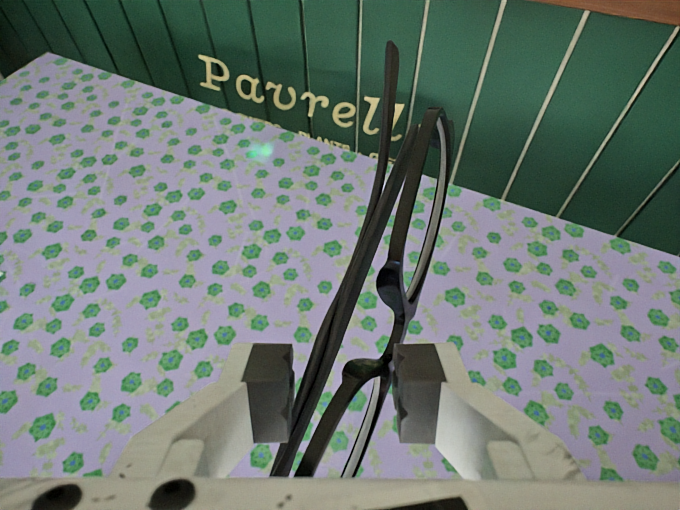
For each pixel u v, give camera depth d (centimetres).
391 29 68.4
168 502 5.6
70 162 60.6
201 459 7.4
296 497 5.8
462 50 66.2
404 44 69.3
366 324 45.6
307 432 39.6
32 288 49.0
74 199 56.6
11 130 64.7
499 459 7.2
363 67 75.7
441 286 48.0
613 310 45.9
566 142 70.3
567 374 42.1
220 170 59.1
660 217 73.5
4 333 45.9
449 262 49.8
